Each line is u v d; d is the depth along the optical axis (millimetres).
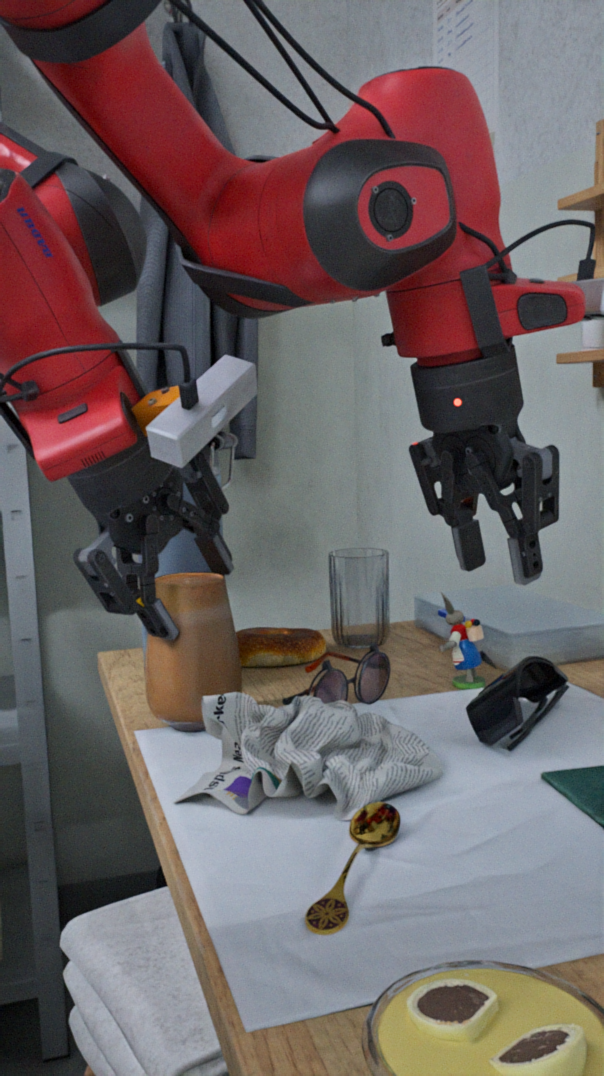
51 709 1836
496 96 1307
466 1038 336
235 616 1918
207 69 1767
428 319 634
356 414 1929
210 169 628
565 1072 311
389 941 469
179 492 739
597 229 1082
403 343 658
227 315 1717
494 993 356
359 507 1950
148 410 628
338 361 1912
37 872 1455
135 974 758
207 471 763
